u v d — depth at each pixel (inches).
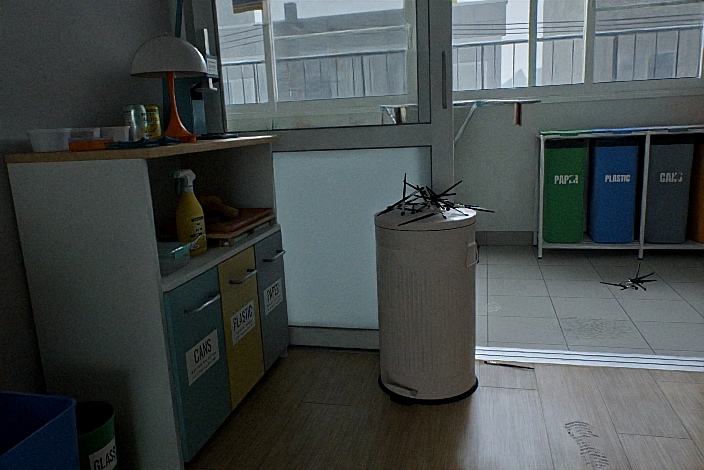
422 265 65.66
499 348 84.34
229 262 64.51
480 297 108.56
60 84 60.09
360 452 59.79
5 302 53.27
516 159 144.93
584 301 103.37
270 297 76.83
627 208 128.75
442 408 67.97
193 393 56.61
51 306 55.06
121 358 54.36
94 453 48.70
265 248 75.08
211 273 60.27
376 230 69.93
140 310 52.61
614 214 129.59
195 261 60.49
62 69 60.36
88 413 53.60
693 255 131.08
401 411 67.75
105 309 53.56
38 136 52.15
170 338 53.13
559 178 130.89
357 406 69.46
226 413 63.87
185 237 62.28
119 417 56.01
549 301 104.31
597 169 129.11
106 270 52.56
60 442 42.77
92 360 55.28
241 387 67.79
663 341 84.12
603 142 126.89
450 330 67.62
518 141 143.86
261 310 73.79
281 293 80.98
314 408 69.49
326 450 60.47
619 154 126.49
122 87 70.35
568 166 129.73
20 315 55.00
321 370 80.05
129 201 50.34
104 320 53.87
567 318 95.34
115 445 51.56
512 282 117.15
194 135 61.51
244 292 68.56
